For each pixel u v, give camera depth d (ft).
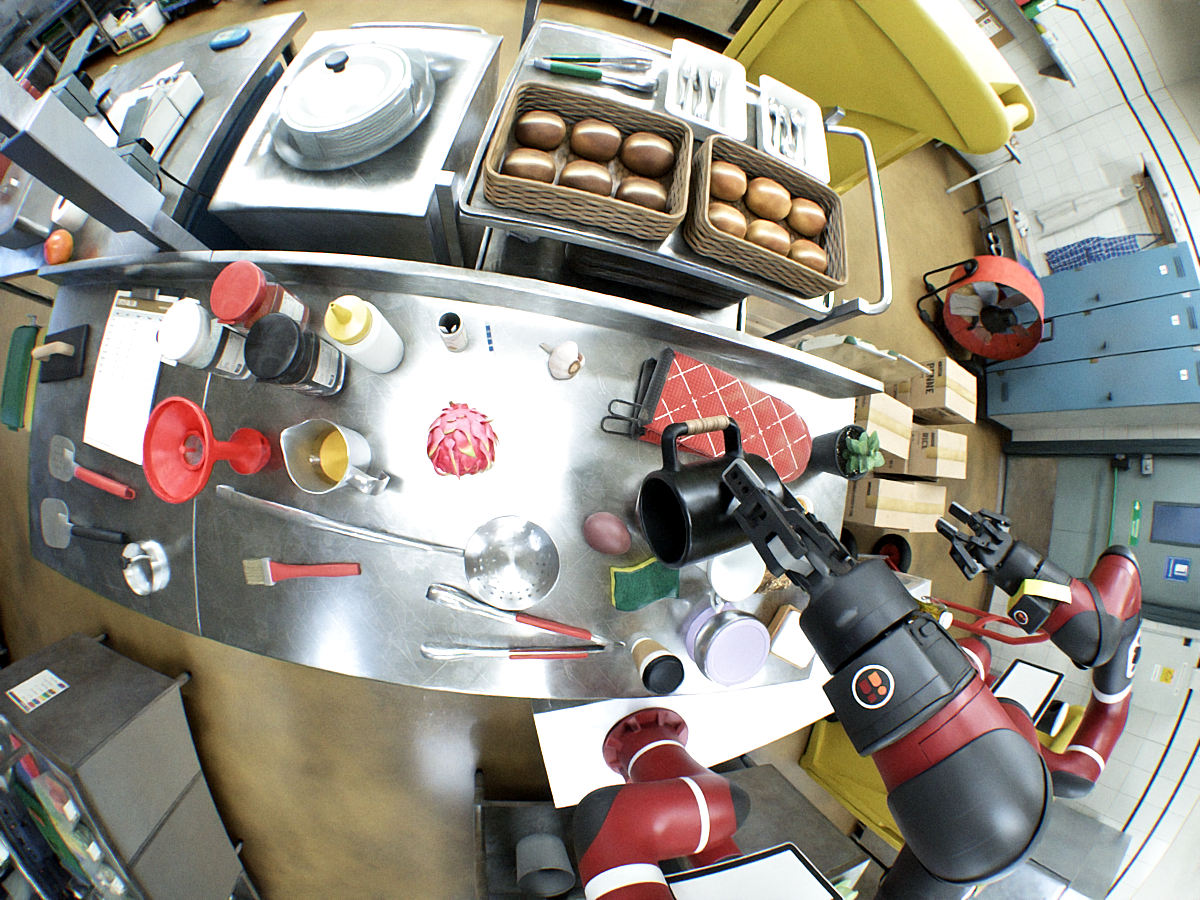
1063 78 2.934
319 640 1.699
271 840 3.549
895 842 3.555
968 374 4.720
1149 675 2.736
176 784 2.312
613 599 2.072
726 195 2.039
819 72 2.404
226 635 1.530
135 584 1.314
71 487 1.143
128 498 1.307
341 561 1.746
